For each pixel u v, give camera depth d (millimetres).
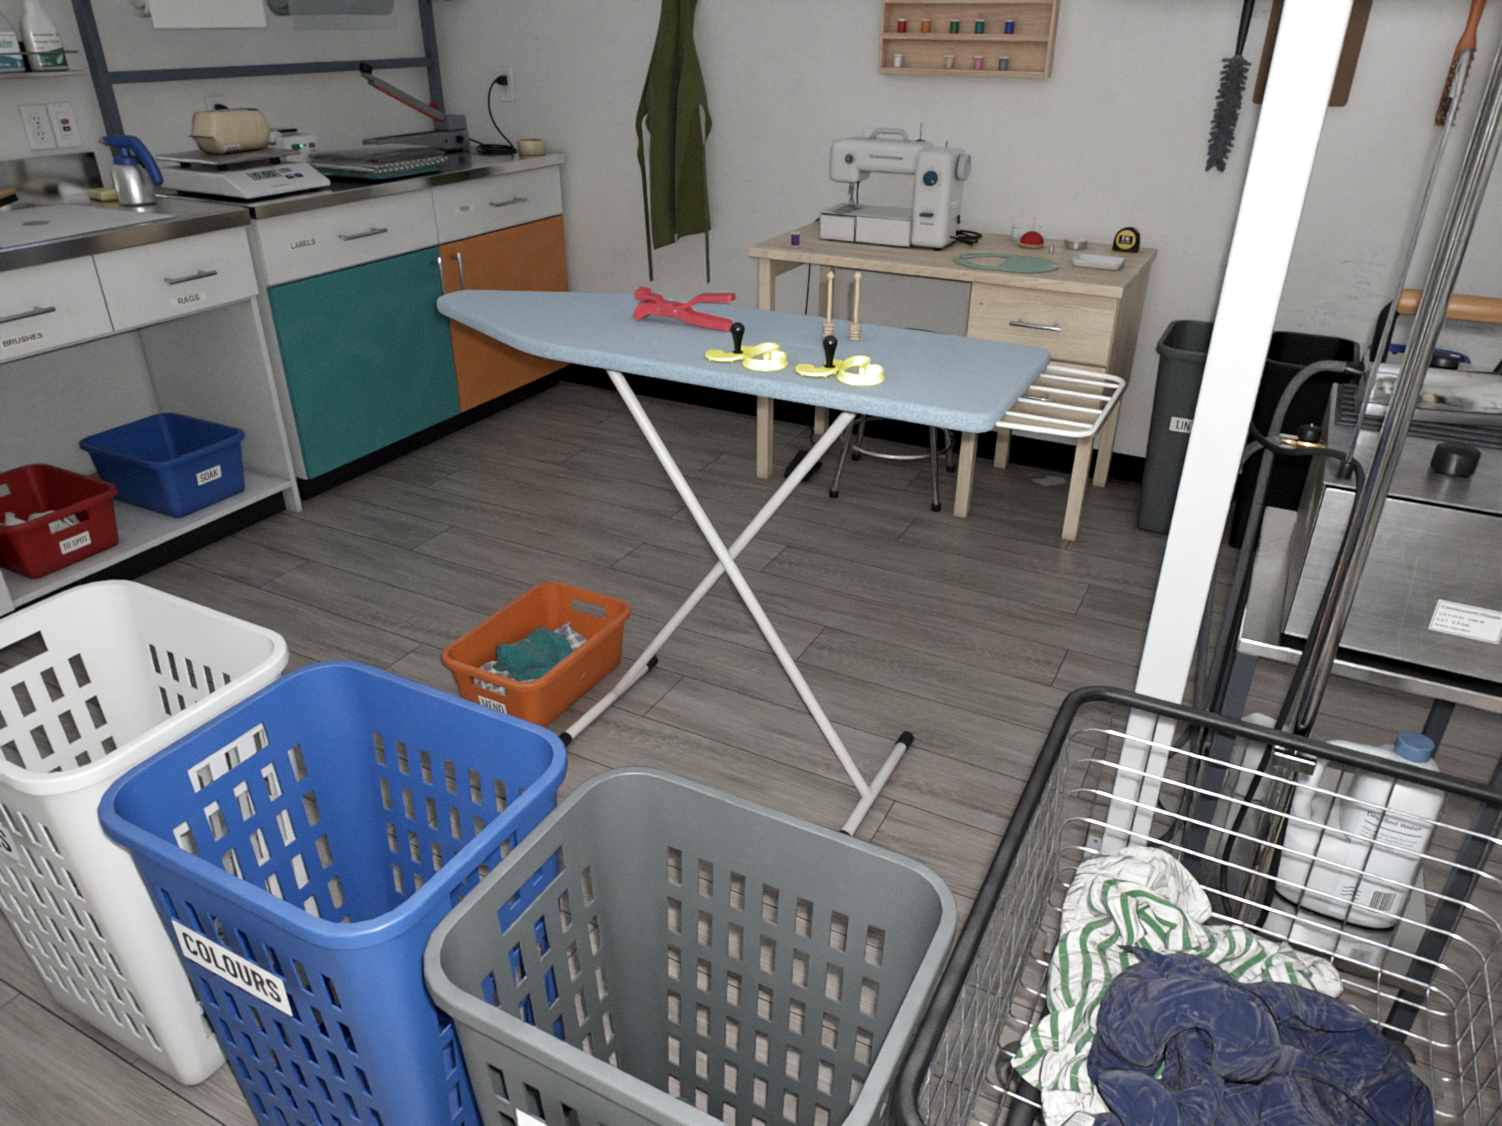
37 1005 1614
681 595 2753
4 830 1254
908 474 3479
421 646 2528
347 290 3151
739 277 3768
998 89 3103
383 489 3355
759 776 2103
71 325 2459
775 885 1155
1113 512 3220
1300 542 1377
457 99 4017
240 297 2837
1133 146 2998
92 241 2440
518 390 4081
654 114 3528
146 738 1238
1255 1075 946
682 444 3713
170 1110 1461
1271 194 1279
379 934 986
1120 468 3404
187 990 1419
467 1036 959
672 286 3915
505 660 2260
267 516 3161
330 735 1416
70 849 1243
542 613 2507
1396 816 1410
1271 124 1249
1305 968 1139
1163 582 1550
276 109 3470
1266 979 1081
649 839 1222
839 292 3610
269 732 1336
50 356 2986
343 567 2885
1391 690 2378
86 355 3076
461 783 1356
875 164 3035
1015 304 2806
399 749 2176
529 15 3724
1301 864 1509
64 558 2638
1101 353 2754
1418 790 1396
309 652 2503
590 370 4261
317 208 2994
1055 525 3137
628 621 2635
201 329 3045
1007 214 3240
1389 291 2853
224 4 2990
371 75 3517
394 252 3281
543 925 1280
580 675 2299
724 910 1209
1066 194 3136
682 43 3449
